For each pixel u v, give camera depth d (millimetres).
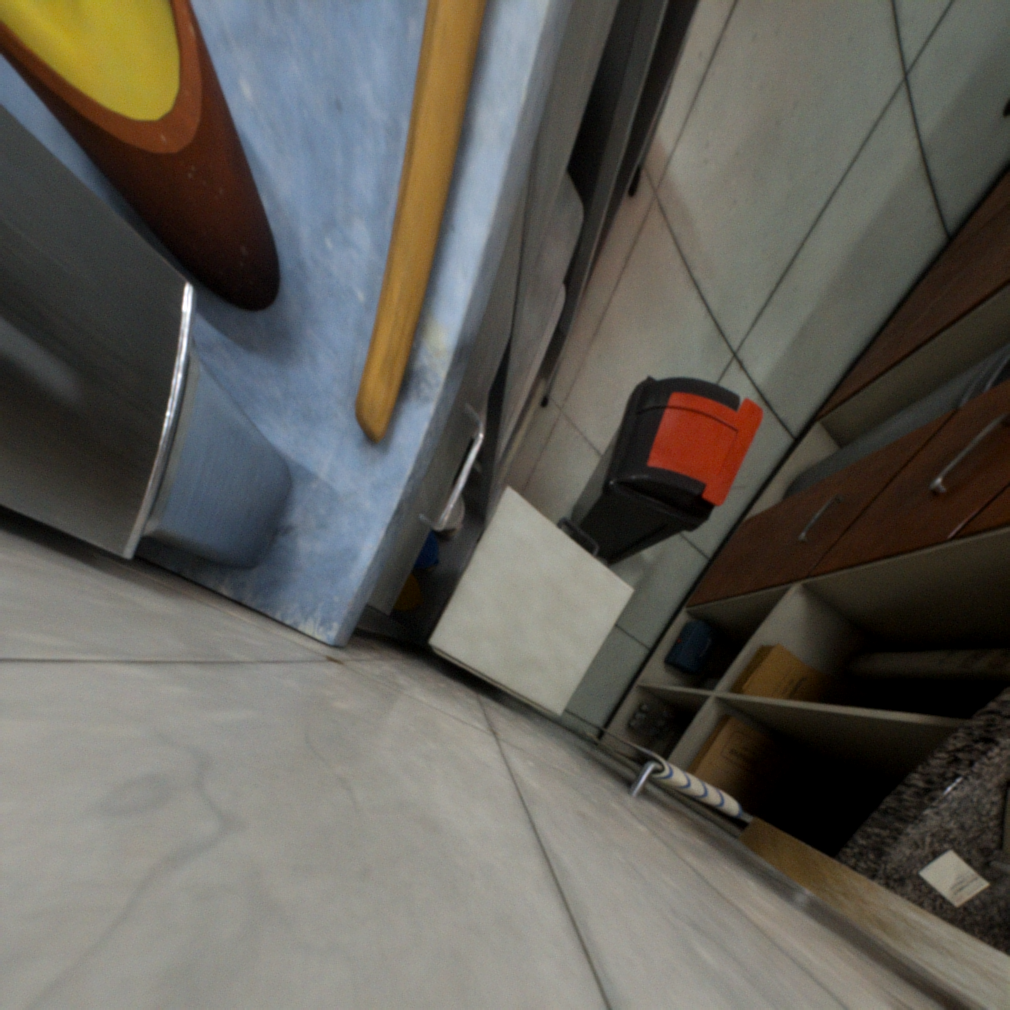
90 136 193
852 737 782
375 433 255
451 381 287
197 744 86
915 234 1299
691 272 1153
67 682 91
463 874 87
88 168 230
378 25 245
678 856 250
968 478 761
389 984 55
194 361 173
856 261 1272
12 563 150
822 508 950
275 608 279
